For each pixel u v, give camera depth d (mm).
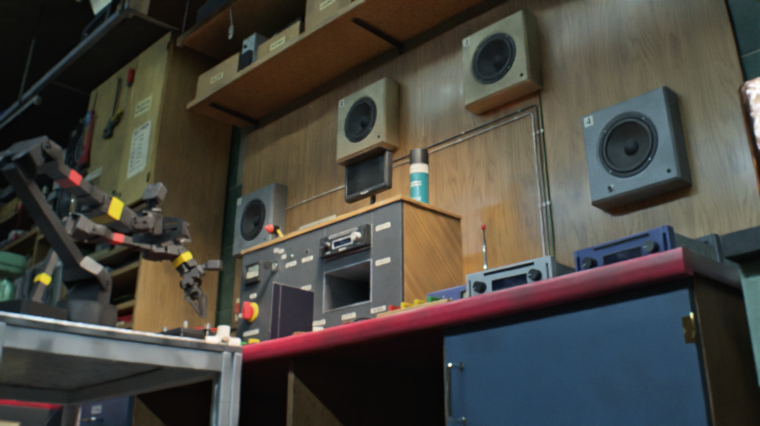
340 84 2938
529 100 2230
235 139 3358
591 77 2103
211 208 3166
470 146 2334
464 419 1291
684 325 1085
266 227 2299
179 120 3178
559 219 2026
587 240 1946
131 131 3244
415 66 2632
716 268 1177
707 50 1881
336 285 2032
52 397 1995
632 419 1092
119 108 3424
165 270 2909
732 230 1693
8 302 1303
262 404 2430
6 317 1157
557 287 1215
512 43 2252
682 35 1944
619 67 2049
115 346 1268
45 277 1898
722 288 1199
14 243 3966
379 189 2065
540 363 1229
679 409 1049
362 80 2815
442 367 1927
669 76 1933
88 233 2014
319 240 2074
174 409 2191
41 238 3700
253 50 2947
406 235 1879
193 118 3237
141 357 1294
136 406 2103
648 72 1980
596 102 2064
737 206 1703
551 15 2277
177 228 1745
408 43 2731
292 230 2820
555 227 2027
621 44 2068
